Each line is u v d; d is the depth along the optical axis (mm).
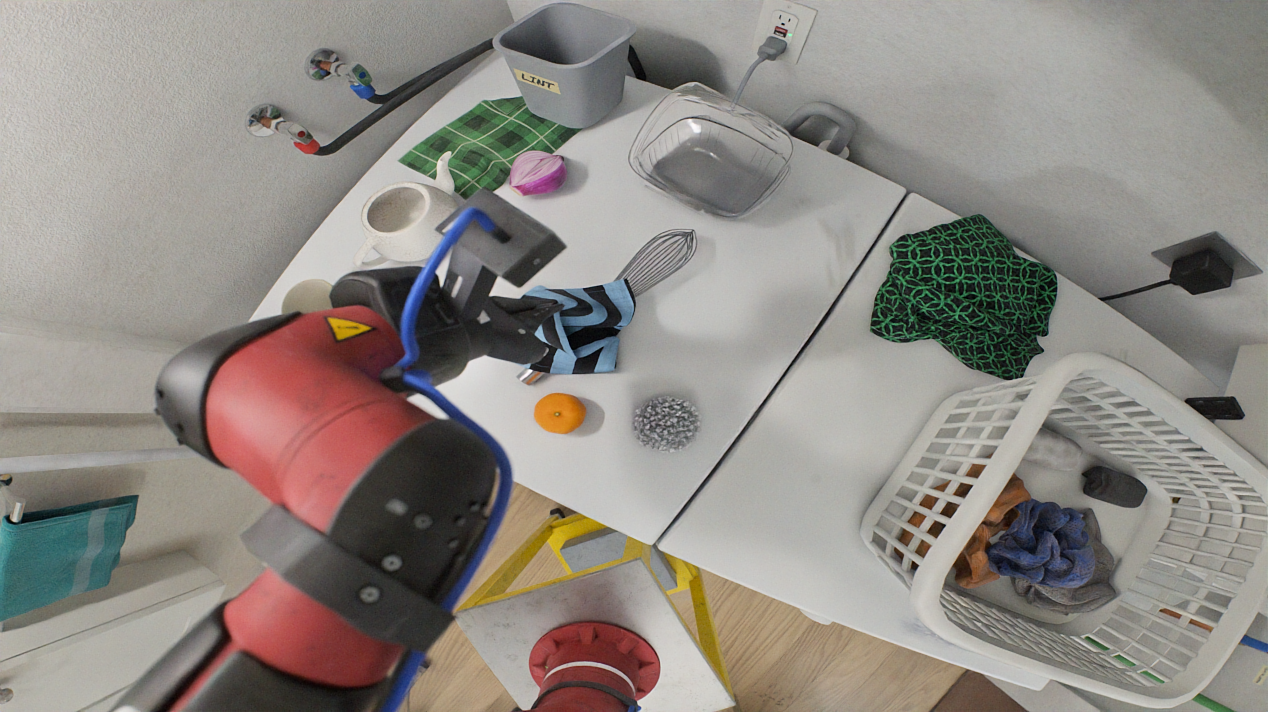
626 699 540
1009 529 516
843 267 610
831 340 602
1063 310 605
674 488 586
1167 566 738
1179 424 385
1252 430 495
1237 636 340
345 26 466
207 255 541
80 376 403
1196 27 239
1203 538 461
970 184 650
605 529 1295
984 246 579
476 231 282
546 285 609
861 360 599
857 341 601
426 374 253
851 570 575
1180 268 506
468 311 324
